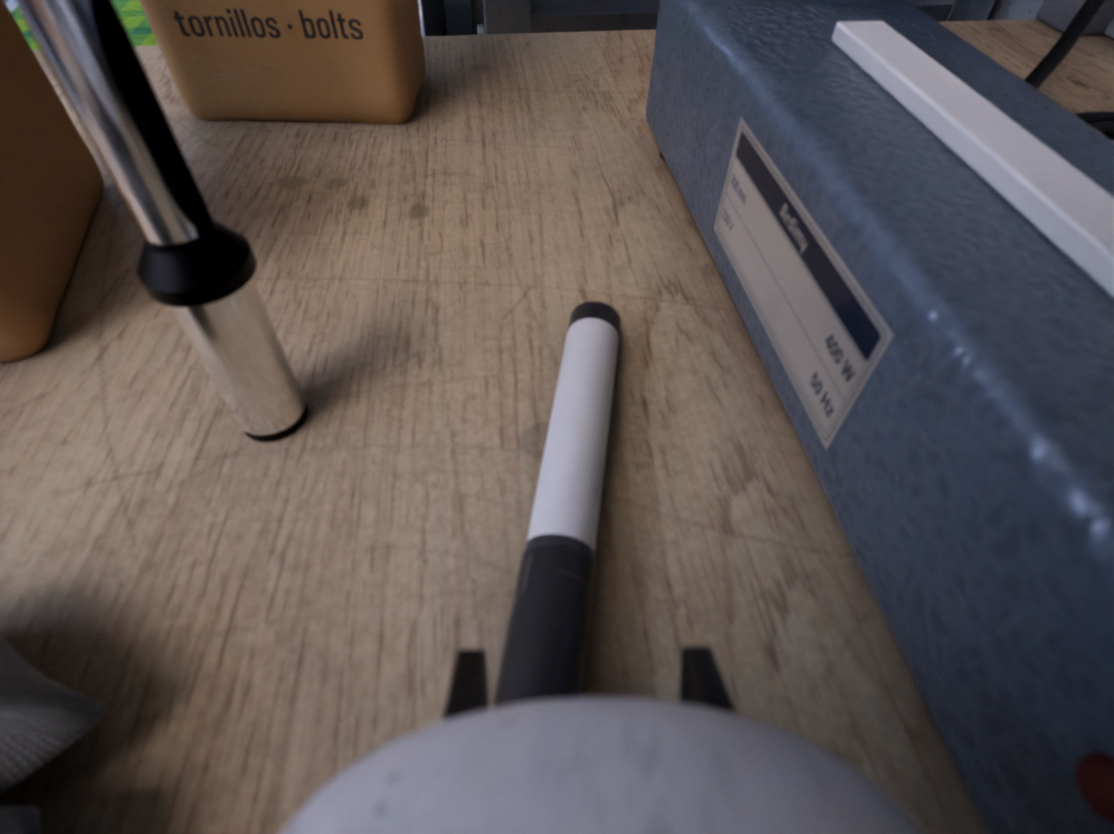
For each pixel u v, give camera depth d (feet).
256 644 0.477
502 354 0.685
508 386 0.654
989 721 0.366
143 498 0.560
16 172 0.679
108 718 0.441
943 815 0.409
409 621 0.490
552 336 0.705
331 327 0.710
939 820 0.407
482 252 0.807
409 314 0.726
